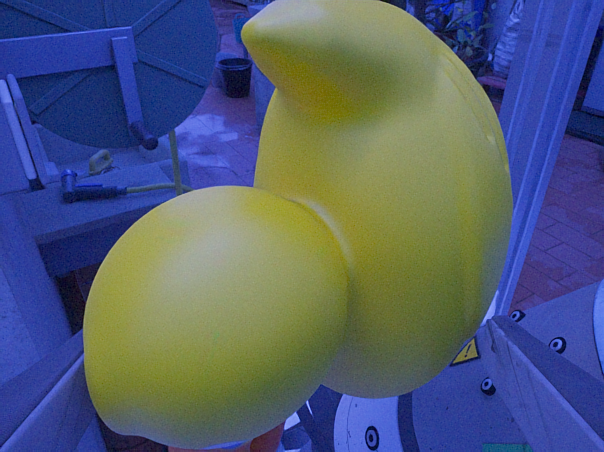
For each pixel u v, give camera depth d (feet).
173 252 0.227
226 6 26.722
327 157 0.295
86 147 6.602
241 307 0.220
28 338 1.590
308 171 0.304
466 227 0.286
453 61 0.286
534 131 1.281
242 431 0.239
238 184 9.146
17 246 2.245
